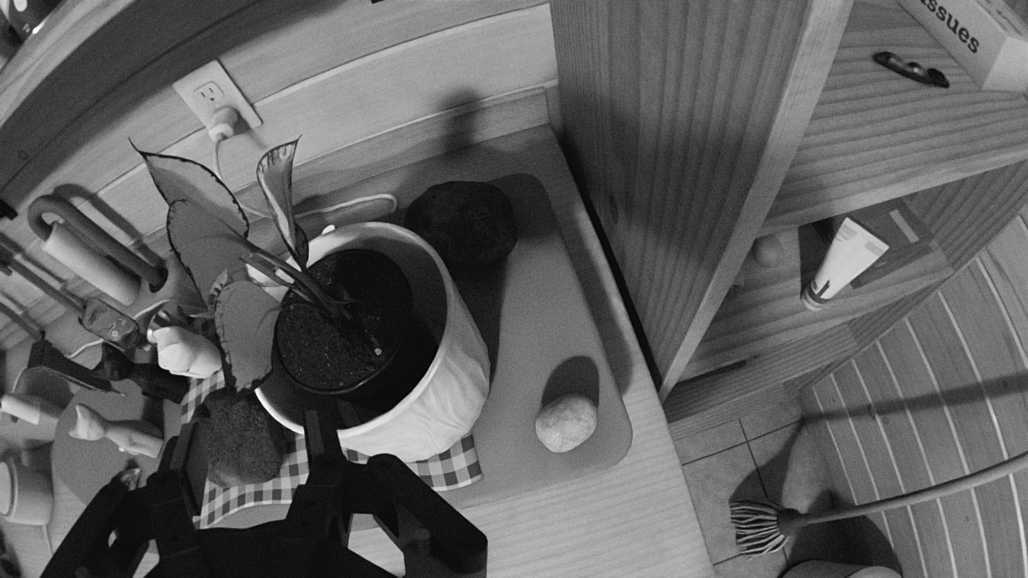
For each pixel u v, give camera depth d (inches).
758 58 6.33
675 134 10.87
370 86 20.77
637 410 17.68
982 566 19.46
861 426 36.83
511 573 15.66
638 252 18.25
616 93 14.39
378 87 20.96
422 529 4.80
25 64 5.54
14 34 7.81
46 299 23.94
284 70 18.47
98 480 15.95
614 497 16.38
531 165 23.82
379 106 21.98
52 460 20.53
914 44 11.91
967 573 21.13
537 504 16.69
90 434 12.95
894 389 31.13
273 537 4.34
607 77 14.71
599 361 15.38
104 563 3.44
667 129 11.27
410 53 19.78
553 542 15.97
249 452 13.48
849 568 31.56
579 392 15.03
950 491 19.09
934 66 11.32
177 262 25.40
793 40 5.30
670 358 17.78
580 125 21.53
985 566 19.10
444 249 15.43
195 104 17.91
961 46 10.74
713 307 13.17
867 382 34.95
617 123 15.47
